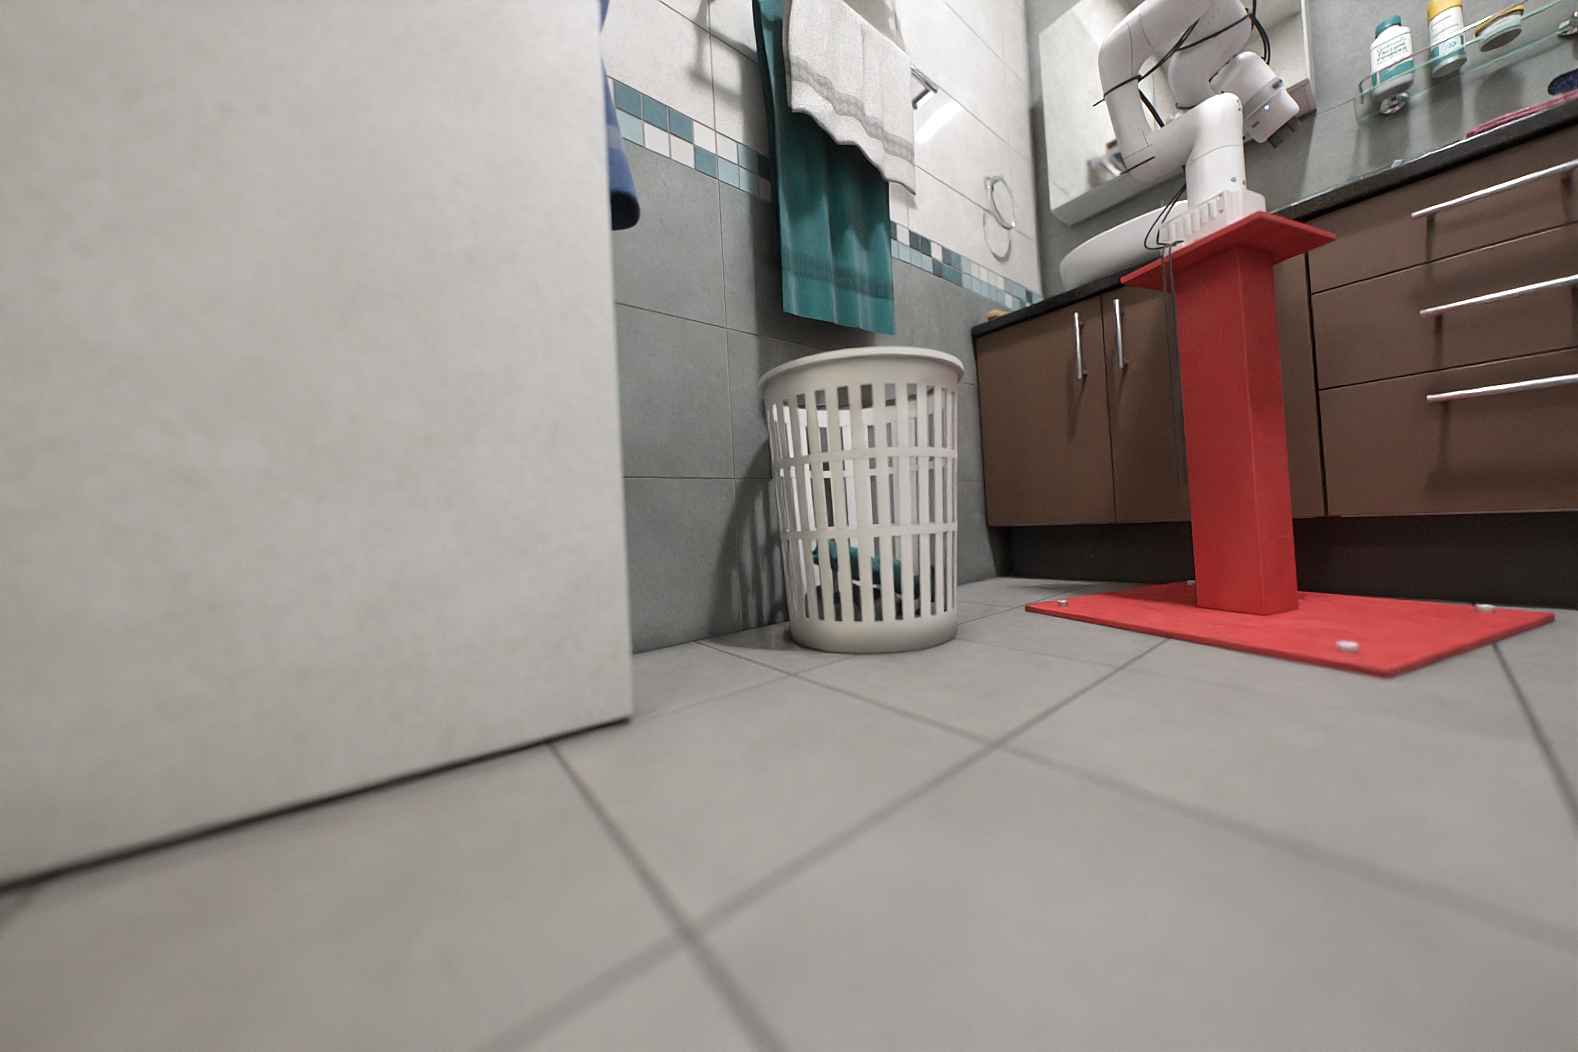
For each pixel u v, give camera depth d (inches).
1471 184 32.36
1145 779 14.73
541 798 15.53
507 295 19.30
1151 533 49.48
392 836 13.95
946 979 8.76
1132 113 37.09
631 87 34.72
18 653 12.65
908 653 29.49
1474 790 13.33
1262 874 10.79
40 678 12.82
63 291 13.32
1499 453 31.84
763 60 40.01
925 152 56.33
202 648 14.41
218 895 11.94
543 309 20.00
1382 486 35.68
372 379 16.87
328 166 16.49
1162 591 42.43
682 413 35.89
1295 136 52.38
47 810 12.78
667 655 32.09
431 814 14.96
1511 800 12.83
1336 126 50.09
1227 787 14.09
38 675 12.81
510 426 19.14
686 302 36.54
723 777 16.20
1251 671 23.29
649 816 14.23
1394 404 35.14
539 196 20.12
